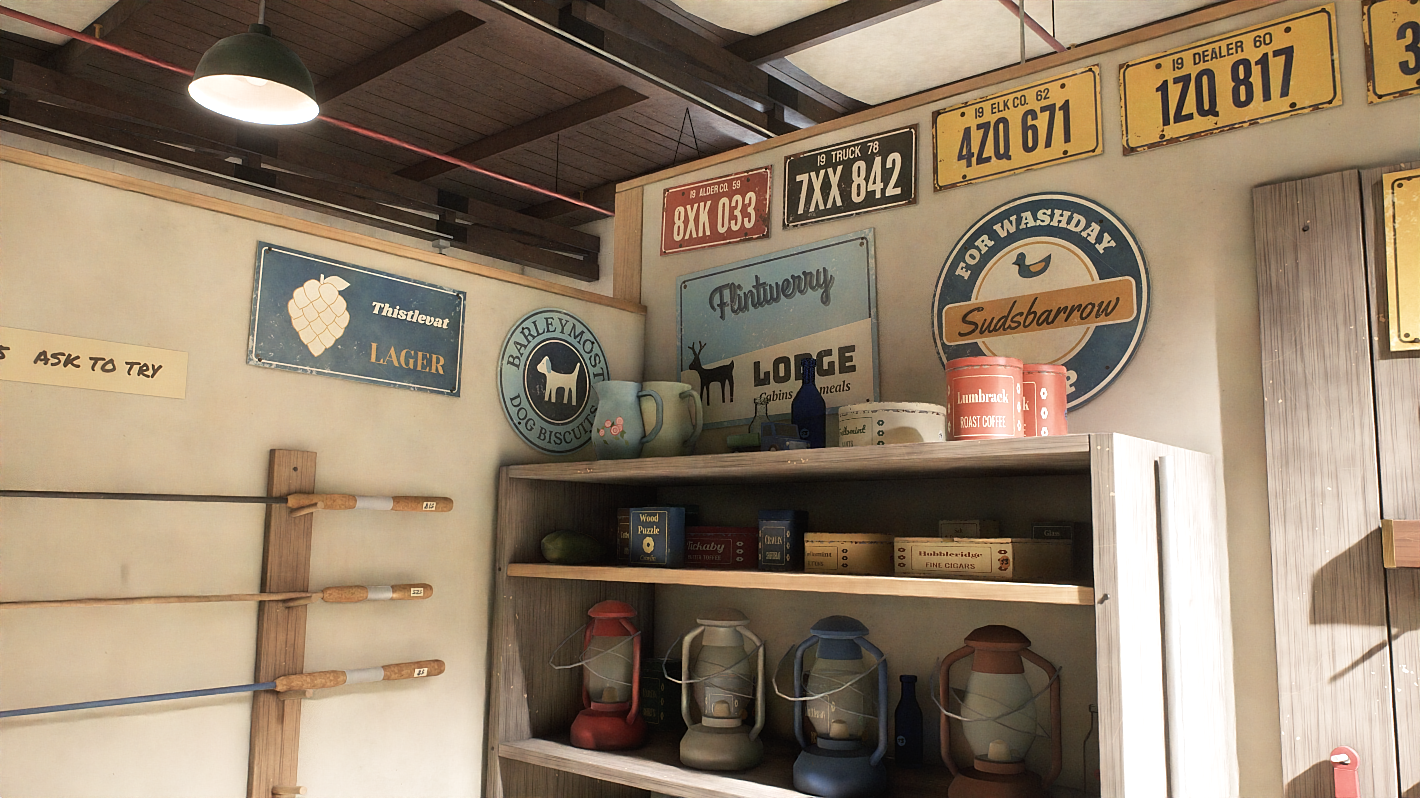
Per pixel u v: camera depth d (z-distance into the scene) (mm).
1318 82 1498
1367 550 1386
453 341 1945
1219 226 1570
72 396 1464
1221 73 1586
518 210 9172
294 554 1668
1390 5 1450
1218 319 1557
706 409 2190
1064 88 1748
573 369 2164
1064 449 1276
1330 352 1438
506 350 2037
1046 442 1292
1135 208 1654
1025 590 1294
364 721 1762
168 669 1533
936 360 1856
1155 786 1260
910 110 1945
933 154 1898
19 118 5995
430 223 8047
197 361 1596
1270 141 1536
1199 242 1586
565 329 2156
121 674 1486
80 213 1488
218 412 1614
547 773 1982
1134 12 5553
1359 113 1464
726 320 2179
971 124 1854
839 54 6071
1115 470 1235
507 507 1956
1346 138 1472
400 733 1811
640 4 5273
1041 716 1667
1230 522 1517
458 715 1901
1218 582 1508
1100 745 1212
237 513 1626
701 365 2212
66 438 1454
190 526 1571
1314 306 1456
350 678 1696
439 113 7112
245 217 1664
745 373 2131
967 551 1422
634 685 1866
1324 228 1458
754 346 2123
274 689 1612
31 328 1432
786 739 1979
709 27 5863
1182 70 1625
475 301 1995
